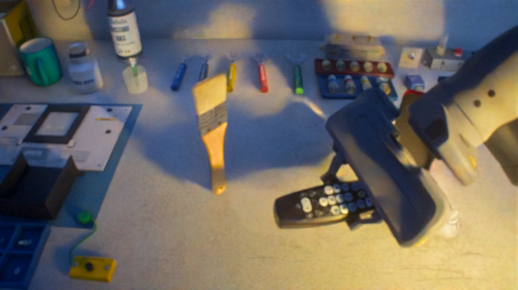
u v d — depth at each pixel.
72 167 0.625
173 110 0.783
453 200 0.601
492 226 0.559
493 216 0.573
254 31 1.007
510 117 0.382
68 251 0.532
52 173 0.643
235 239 0.553
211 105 0.496
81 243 0.543
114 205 0.598
